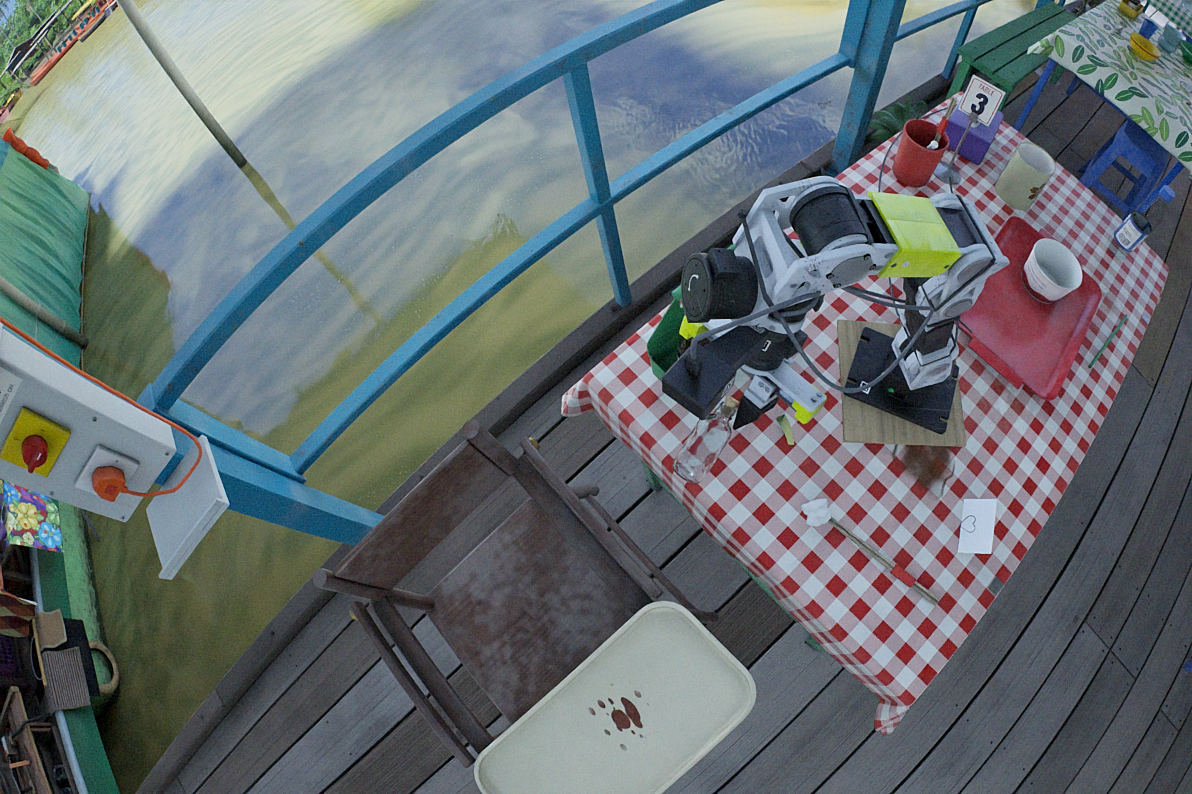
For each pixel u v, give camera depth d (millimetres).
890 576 746
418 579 1424
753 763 1281
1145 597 1416
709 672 693
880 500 784
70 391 335
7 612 912
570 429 1592
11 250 1457
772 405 558
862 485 792
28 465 278
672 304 728
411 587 1415
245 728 1197
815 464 802
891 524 772
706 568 1465
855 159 1882
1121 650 1359
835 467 801
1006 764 1255
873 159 1024
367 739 1244
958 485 793
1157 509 1521
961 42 1958
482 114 778
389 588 731
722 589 1446
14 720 730
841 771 1269
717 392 401
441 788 1213
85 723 1119
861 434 809
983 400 842
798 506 780
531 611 876
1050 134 2167
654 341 772
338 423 1022
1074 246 974
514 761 638
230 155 2618
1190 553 1462
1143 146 1572
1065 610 1412
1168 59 1436
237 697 1222
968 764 1262
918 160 926
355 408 1035
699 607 1428
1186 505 1525
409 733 1264
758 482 792
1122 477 1562
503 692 825
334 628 1354
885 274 430
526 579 895
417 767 1229
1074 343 875
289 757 1187
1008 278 926
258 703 1236
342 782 1182
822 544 762
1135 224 869
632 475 1549
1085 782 1211
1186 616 1383
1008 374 833
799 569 749
